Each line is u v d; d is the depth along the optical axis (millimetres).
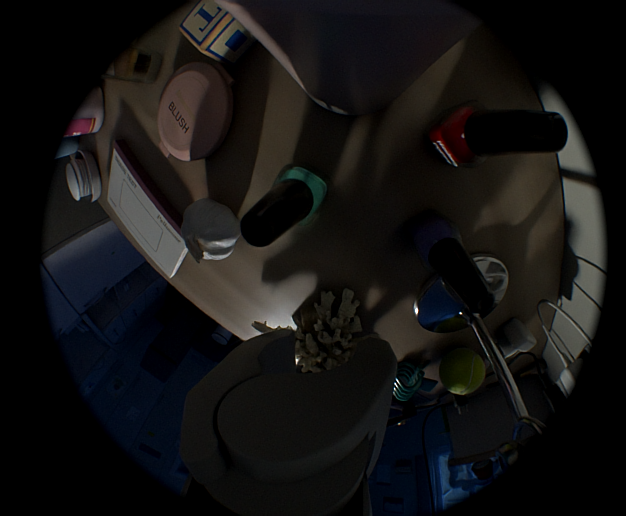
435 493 1056
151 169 122
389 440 2358
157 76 74
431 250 90
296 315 193
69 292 275
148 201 129
